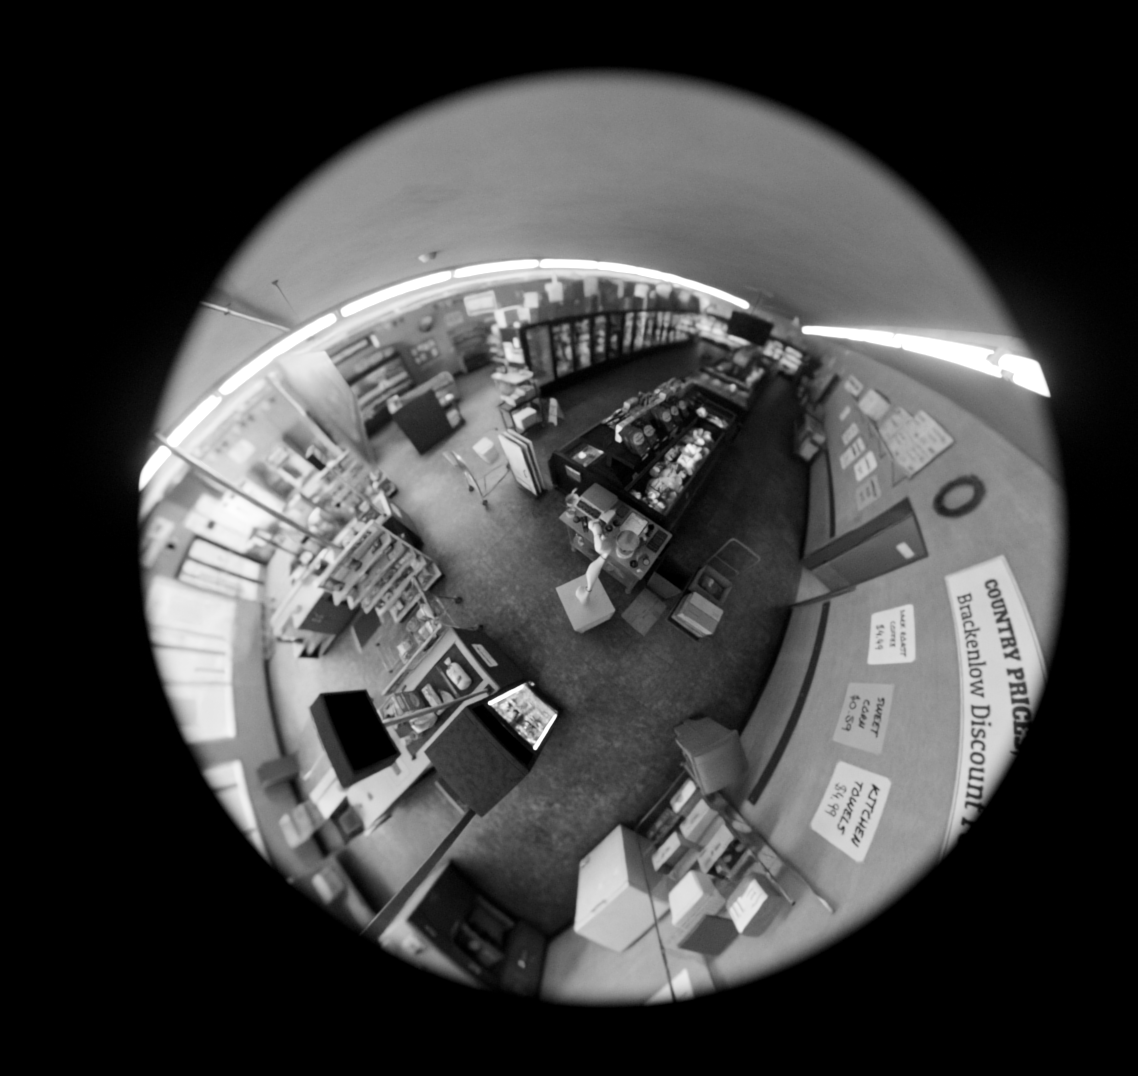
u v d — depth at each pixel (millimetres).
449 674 1384
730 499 3601
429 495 3498
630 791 1560
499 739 908
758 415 5449
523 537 3117
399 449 4315
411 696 1235
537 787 1543
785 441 4867
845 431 2971
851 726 777
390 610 2295
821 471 3571
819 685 1330
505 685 1593
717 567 2964
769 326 2039
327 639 1886
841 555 2274
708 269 1490
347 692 416
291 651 1657
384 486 3301
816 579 2854
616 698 2144
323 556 1855
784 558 3050
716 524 3325
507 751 858
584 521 2143
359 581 1668
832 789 555
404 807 1066
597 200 345
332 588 1338
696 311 7366
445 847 352
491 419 4693
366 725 390
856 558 2080
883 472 1641
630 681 2245
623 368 6401
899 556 1496
